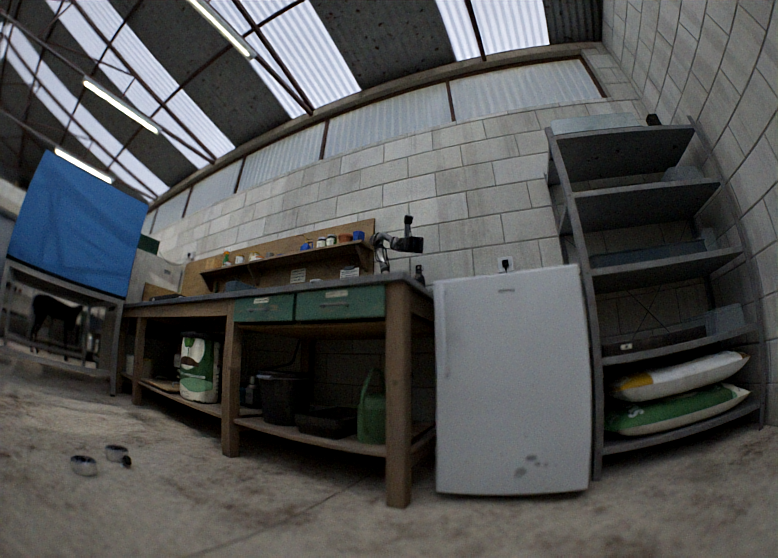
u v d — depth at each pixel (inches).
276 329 54.67
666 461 29.01
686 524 12.53
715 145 35.47
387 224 81.97
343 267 81.63
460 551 21.69
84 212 64.88
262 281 93.60
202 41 84.39
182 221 134.89
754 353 27.46
